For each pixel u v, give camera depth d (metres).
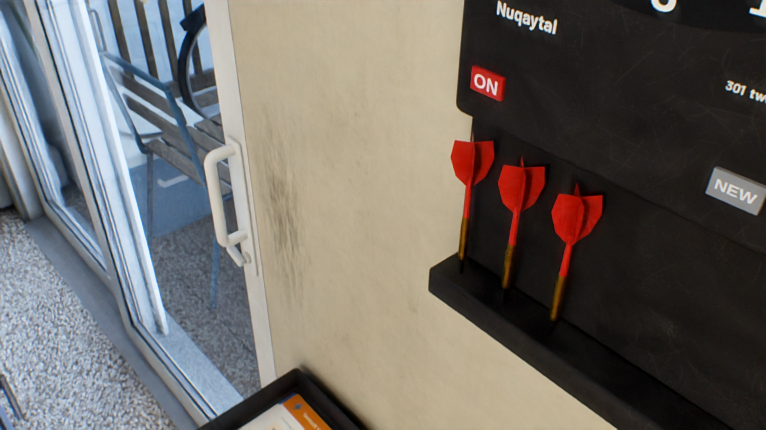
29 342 2.247
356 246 0.812
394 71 0.630
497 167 0.565
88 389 2.091
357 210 0.778
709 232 0.441
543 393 0.650
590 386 0.521
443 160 0.627
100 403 2.049
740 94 0.366
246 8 0.789
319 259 0.901
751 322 0.444
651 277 0.490
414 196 0.683
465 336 0.712
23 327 2.301
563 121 0.461
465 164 0.552
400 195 0.701
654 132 0.413
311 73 0.738
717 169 0.389
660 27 0.384
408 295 0.766
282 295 1.046
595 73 0.428
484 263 0.628
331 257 0.872
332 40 0.685
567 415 0.636
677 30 0.378
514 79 0.480
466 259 0.635
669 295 0.484
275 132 0.854
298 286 0.987
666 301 0.488
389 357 0.859
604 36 0.413
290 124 0.817
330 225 0.841
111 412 2.022
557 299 0.533
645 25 0.391
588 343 0.551
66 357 2.194
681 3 0.370
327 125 0.755
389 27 0.611
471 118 0.577
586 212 0.486
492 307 0.584
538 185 0.517
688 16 0.370
